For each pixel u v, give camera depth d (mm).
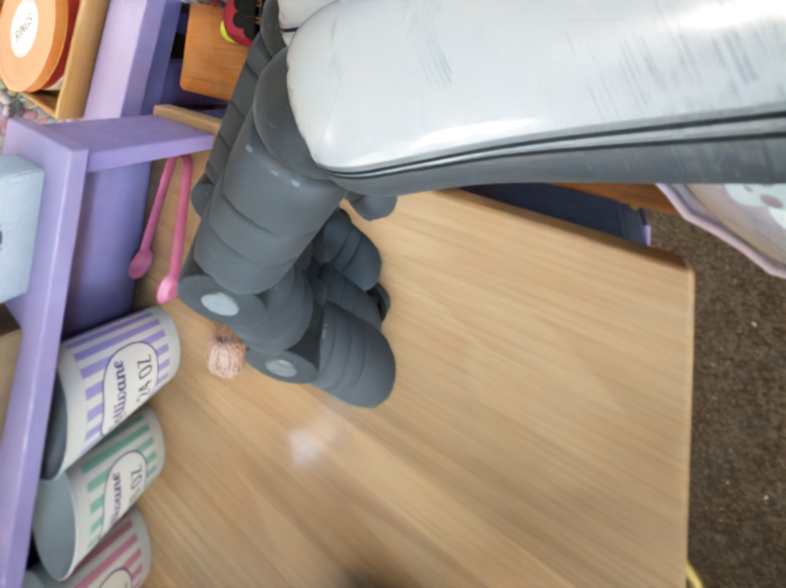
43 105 705
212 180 117
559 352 294
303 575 377
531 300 307
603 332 282
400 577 332
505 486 301
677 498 252
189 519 457
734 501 738
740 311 764
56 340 359
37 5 712
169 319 512
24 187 369
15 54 736
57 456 419
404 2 51
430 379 339
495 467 306
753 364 747
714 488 753
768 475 720
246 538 414
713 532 747
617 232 345
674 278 266
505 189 427
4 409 362
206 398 467
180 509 466
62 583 423
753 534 721
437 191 358
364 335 106
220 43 585
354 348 102
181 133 497
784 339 730
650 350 267
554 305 299
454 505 317
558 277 300
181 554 457
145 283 550
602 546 268
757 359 745
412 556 329
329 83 51
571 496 280
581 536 274
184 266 89
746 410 744
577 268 294
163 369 476
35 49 694
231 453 438
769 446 724
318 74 53
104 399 415
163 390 506
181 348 498
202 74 598
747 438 739
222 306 87
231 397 447
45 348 352
